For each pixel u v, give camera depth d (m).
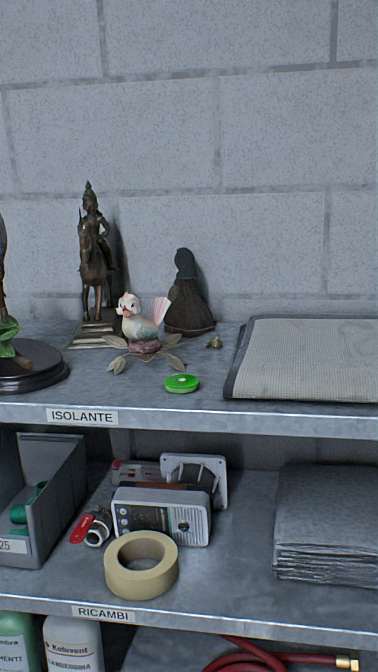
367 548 0.817
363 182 0.971
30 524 0.877
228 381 0.719
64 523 1.002
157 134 1.005
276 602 0.821
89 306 1.133
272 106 0.958
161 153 1.014
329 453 1.143
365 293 1.030
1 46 1.004
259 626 0.790
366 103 0.932
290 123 0.961
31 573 0.899
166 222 1.052
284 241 1.025
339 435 0.678
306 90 0.941
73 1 0.960
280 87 0.947
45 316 1.157
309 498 0.942
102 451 1.236
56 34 0.982
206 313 1.019
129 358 0.899
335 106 0.941
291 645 1.151
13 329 0.782
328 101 0.941
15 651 0.998
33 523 0.878
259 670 1.078
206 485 0.973
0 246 0.809
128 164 1.031
